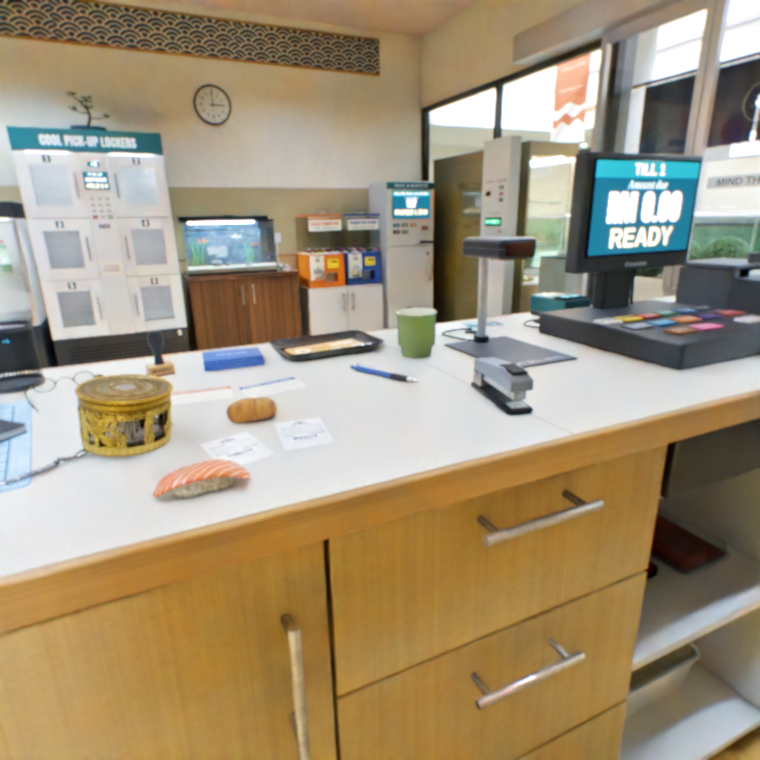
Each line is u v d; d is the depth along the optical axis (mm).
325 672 559
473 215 4766
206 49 4196
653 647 916
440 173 5159
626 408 674
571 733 803
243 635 502
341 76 4697
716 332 881
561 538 668
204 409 700
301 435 608
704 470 766
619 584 752
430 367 872
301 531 463
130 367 908
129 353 4076
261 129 4532
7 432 609
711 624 966
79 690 446
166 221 3942
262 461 547
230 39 4248
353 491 483
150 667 469
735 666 1218
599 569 721
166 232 3961
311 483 499
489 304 4374
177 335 4193
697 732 1132
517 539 633
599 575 725
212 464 489
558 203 4312
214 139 4398
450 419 649
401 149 5116
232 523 437
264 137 4559
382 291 4973
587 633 750
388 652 591
